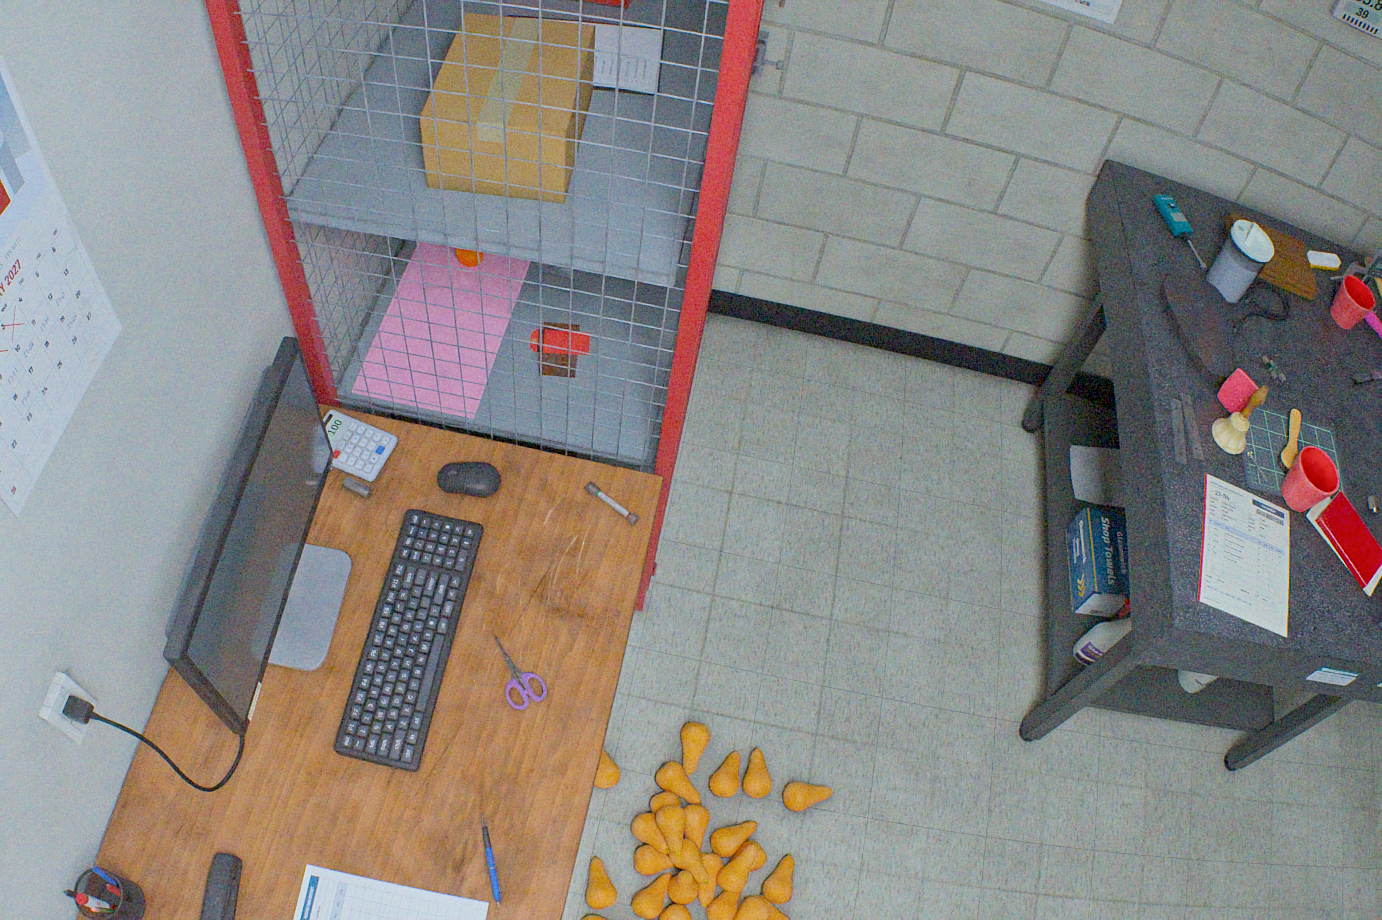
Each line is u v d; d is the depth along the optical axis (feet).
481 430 6.509
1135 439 5.749
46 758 4.058
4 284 3.238
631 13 6.198
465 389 6.616
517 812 4.746
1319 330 6.018
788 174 8.057
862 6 6.558
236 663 4.419
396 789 4.790
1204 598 4.845
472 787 4.809
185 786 4.740
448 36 6.014
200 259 4.703
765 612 8.000
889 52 6.817
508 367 6.725
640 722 7.488
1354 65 5.349
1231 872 6.661
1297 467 5.004
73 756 4.303
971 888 6.759
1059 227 7.688
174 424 4.809
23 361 3.460
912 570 8.222
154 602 4.936
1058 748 7.350
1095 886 6.708
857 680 7.687
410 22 6.105
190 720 4.934
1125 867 6.774
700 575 8.171
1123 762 7.261
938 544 8.360
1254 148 6.344
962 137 7.268
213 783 4.759
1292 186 6.464
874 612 8.009
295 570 5.120
